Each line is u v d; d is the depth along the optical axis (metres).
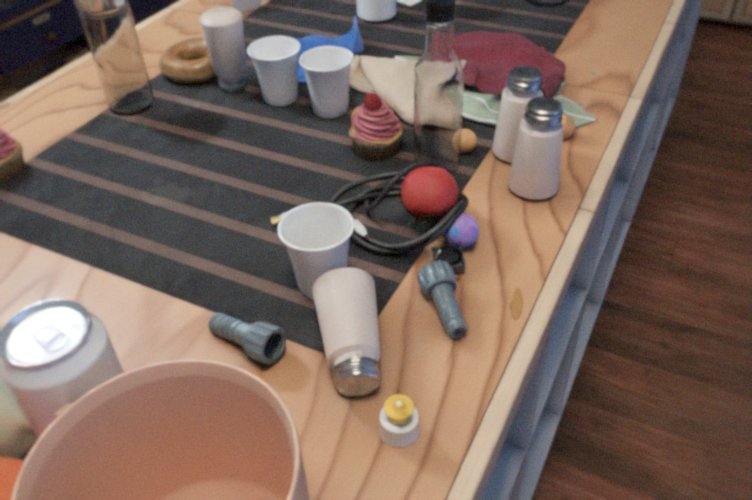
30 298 0.695
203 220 0.778
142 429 0.451
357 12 1.164
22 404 0.435
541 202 0.784
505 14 1.168
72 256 0.739
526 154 0.753
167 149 0.890
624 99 0.948
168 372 0.430
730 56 3.144
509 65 0.986
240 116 0.946
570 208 0.774
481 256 0.720
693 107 2.826
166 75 1.012
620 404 1.761
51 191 0.829
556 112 0.722
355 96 0.977
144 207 0.800
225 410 0.453
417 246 0.712
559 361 1.141
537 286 0.684
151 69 1.061
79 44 3.015
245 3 1.206
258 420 0.442
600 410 1.750
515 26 1.132
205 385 0.438
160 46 1.121
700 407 1.747
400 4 1.215
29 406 0.433
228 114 0.951
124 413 0.435
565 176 0.820
